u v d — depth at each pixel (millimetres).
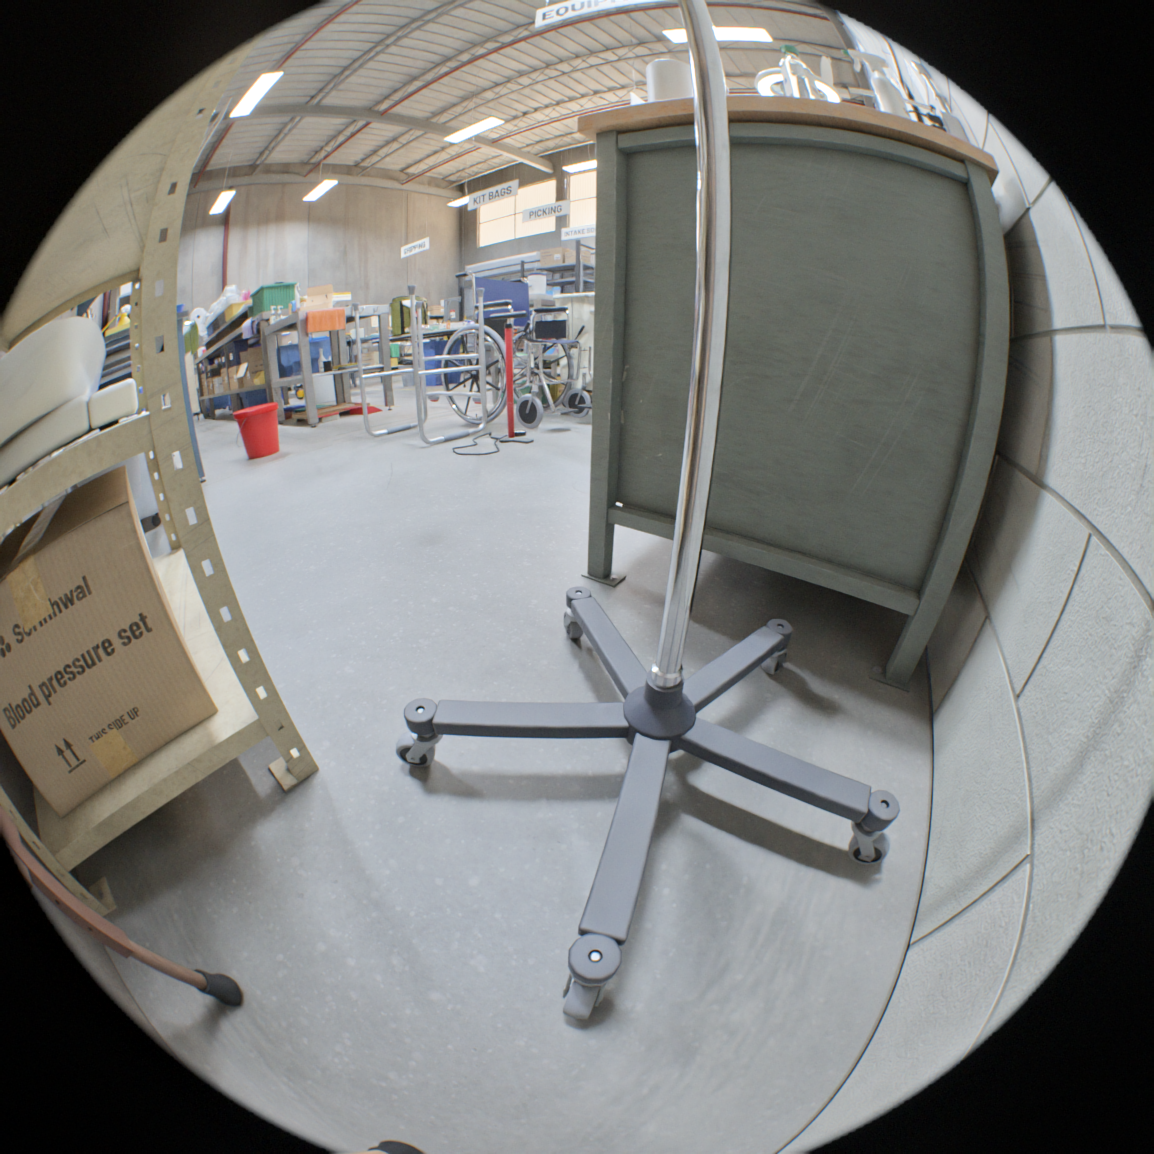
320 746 504
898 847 357
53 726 193
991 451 392
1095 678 148
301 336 2508
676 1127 126
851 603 823
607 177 530
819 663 662
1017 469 395
